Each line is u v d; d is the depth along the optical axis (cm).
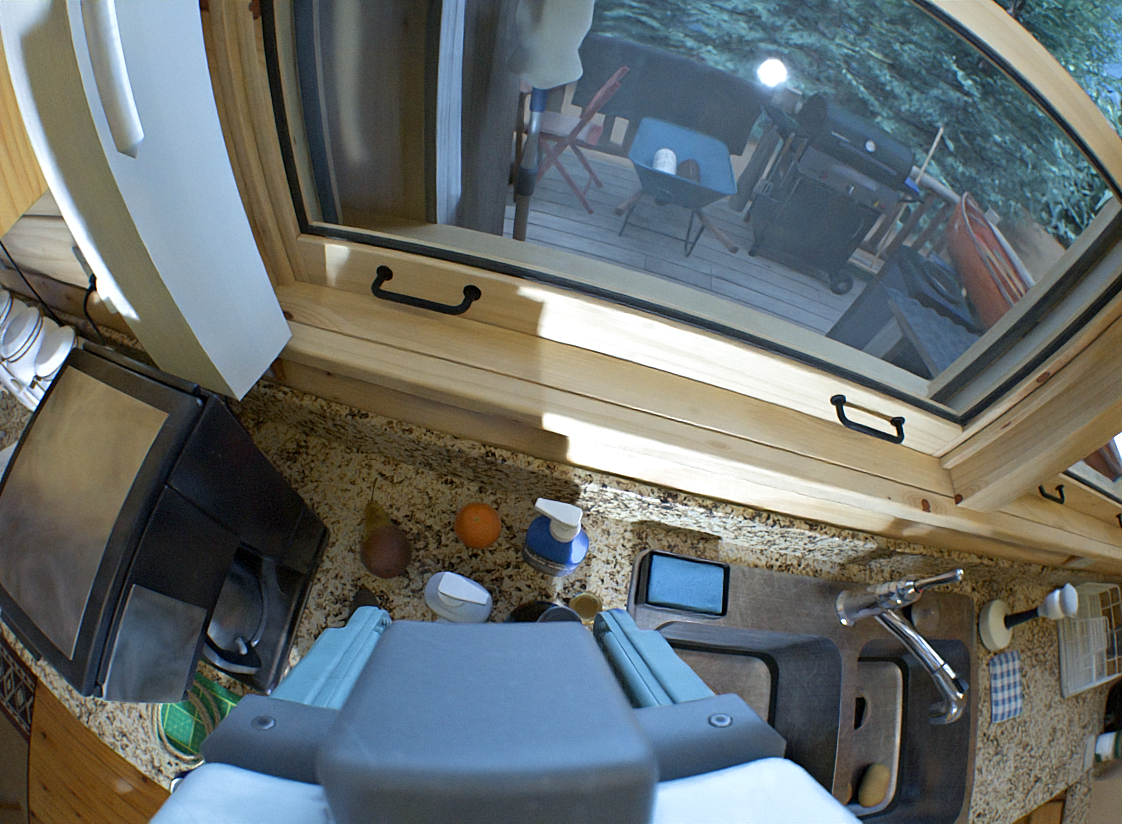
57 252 35.0
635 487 58.2
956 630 66.0
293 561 43.6
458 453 56.4
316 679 8.1
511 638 5.7
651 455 45.6
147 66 11.7
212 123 19.2
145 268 20.4
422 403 54.2
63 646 12.6
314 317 42.8
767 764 5.2
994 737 54.0
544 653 5.3
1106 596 81.2
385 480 61.1
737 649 74.7
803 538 62.0
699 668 73.6
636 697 9.5
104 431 20.6
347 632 10.9
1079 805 40.7
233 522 31.0
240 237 27.2
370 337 43.0
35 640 11.5
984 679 61.1
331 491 58.2
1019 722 55.9
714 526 62.5
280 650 42.4
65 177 13.0
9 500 14.4
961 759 52.6
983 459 45.9
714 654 75.0
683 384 48.5
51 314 46.8
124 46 9.3
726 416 47.5
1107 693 61.0
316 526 48.8
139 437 21.5
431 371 42.5
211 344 28.5
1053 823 45.1
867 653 76.1
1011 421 41.0
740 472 45.5
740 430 46.9
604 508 63.1
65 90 8.0
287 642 43.5
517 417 43.8
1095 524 57.4
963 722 57.0
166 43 11.9
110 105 9.1
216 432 27.2
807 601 64.5
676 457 45.1
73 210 15.4
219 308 27.9
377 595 52.7
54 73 6.8
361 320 43.9
